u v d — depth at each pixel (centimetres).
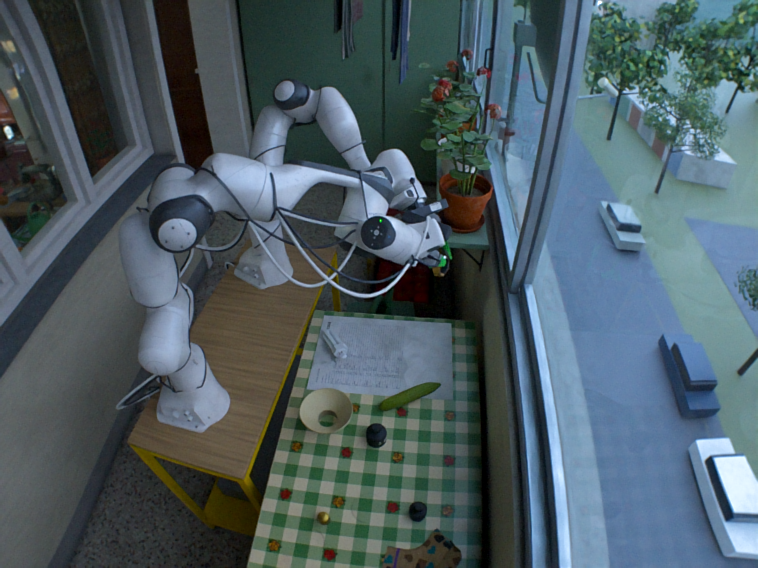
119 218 182.2
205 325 143.1
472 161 121.0
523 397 94.6
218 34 267.9
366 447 113.0
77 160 164.8
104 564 145.2
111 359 185.6
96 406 172.8
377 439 110.1
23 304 141.7
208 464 106.5
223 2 251.8
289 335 140.1
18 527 121.6
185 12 262.7
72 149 160.2
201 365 105.6
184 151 342.8
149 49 186.3
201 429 113.2
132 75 193.2
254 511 157.1
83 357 164.6
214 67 285.2
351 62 296.9
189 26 270.2
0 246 126.9
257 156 133.8
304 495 102.7
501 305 120.3
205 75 289.7
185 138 334.7
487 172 170.1
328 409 118.6
